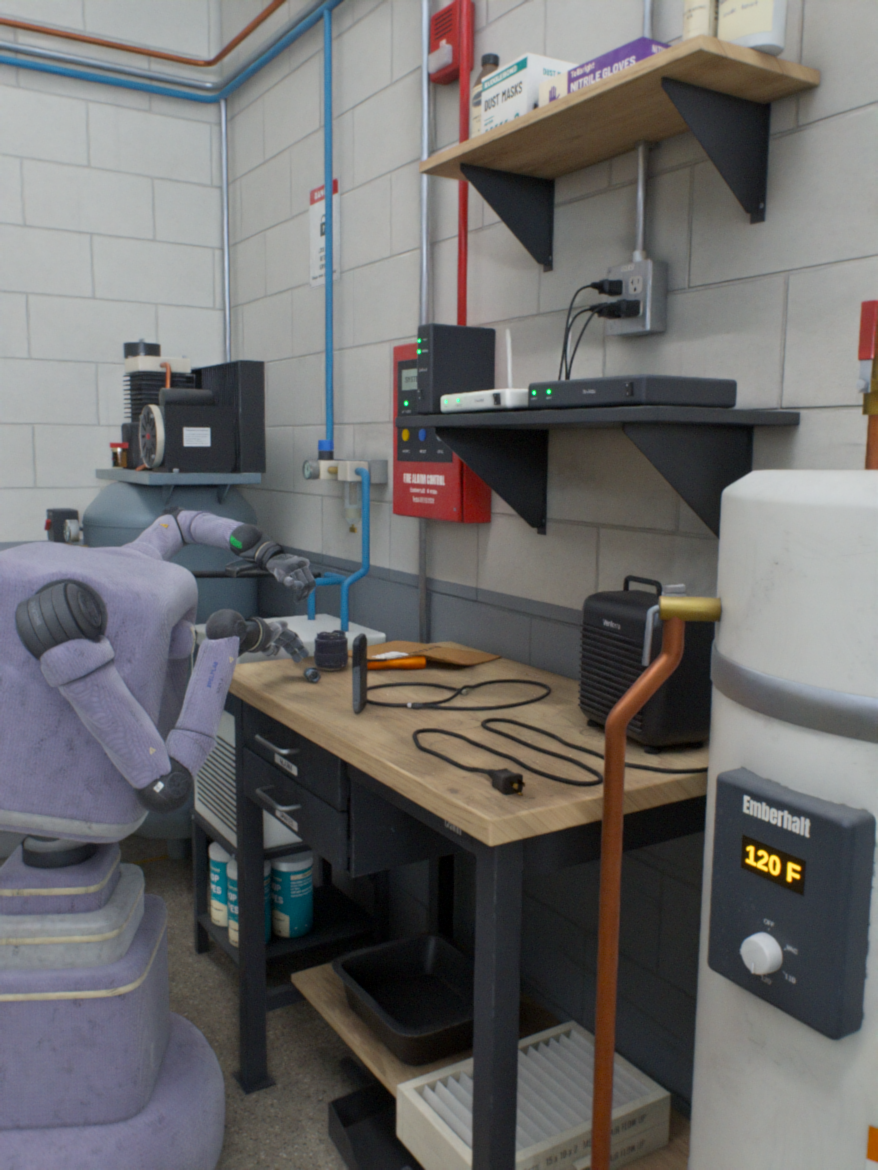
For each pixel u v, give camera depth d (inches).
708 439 60.72
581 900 79.43
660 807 56.77
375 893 102.72
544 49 76.76
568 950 81.27
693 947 69.26
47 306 125.73
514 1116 53.33
